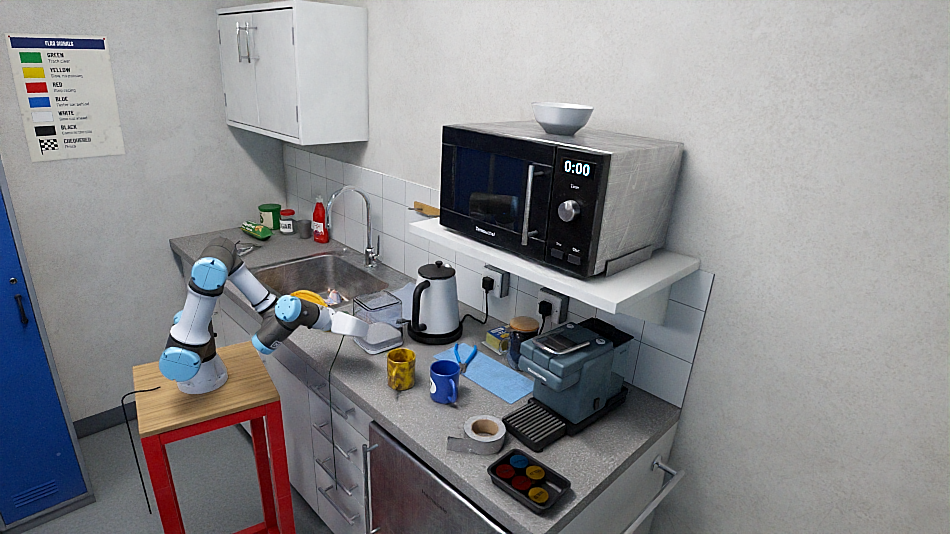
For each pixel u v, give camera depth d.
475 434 1.195
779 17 1.035
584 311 1.553
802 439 1.188
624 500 1.286
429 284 1.591
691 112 1.208
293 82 1.889
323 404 1.648
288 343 1.636
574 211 1.036
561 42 1.410
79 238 2.182
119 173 2.220
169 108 2.284
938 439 0.995
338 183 2.381
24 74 1.887
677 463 1.445
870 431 1.082
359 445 1.531
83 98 2.044
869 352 1.053
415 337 1.651
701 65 1.167
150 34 2.145
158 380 1.408
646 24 1.234
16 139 1.931
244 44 2.109
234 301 1.919
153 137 2.273
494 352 1.618
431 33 1.753
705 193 1.227
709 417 1.346
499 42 1.559
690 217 1.267
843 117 0.997
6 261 1.636
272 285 2.171
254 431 1.707
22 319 1.682
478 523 1.114
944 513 1.010
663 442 1.371
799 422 1.185
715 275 1.254
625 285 1.090
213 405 1.324
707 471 1.384
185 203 2.454
